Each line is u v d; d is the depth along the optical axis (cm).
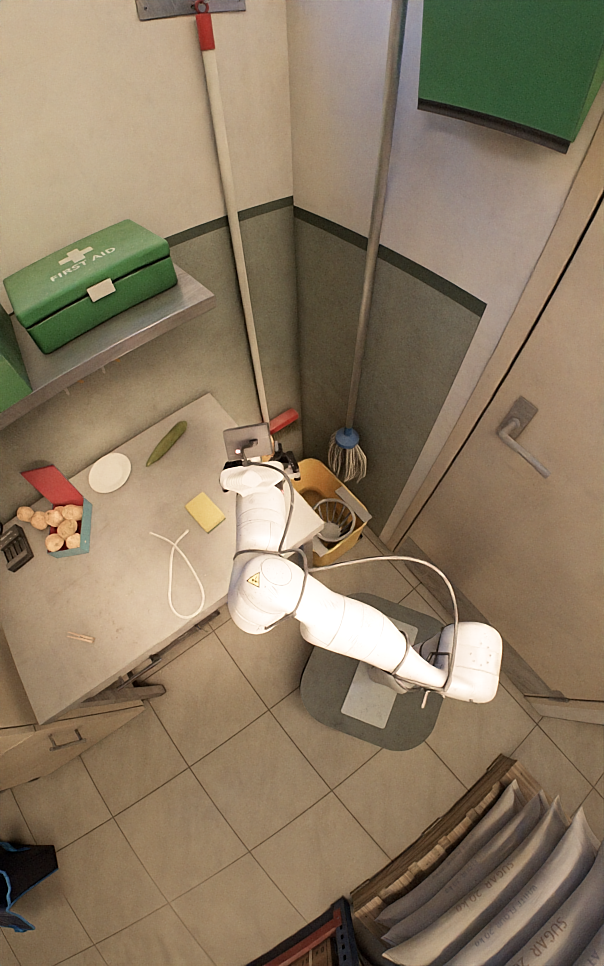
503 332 55.4
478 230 47.4
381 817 108.2
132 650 72.3
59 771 114.1
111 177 49.4
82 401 80.4
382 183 49.1
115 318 51.7
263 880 97.7
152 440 99.0
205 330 89.7
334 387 115.7
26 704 67.7
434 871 86.1
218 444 97.6
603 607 68.5
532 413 60.0
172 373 93.2
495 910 58.7
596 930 39.4
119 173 49.7
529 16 19.7
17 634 73.1
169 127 48.2
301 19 40.0
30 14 24.7
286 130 60.0
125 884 94.6
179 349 88.9
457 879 74.8
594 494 57.5
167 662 137.1
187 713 127.6
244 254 79.3
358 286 77.8
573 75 21.5
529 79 24.7
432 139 42.4
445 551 117.8
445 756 117.6
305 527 85.6
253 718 127.0
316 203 70.2
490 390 65.3
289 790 114.0
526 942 46.9
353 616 40.4
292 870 99.5
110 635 73.7
